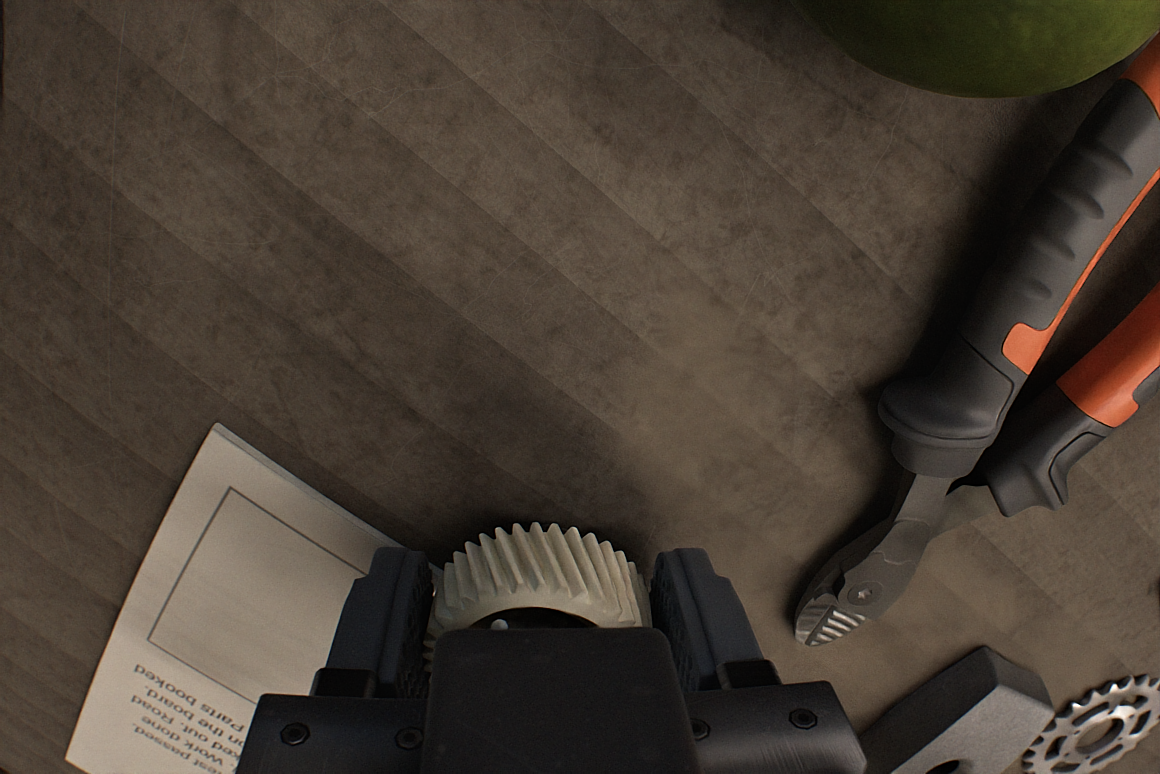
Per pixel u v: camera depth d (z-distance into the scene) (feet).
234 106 0.408
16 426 0.471
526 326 0.522
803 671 0.742
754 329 0.552
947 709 0.741
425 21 0.412
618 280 0.517
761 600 0.683
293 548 0.561
